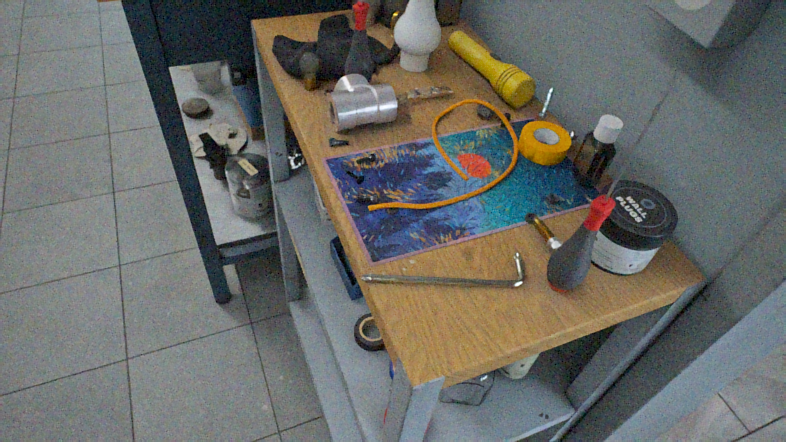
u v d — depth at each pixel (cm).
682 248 56.8
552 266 47.5
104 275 140.9
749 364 78.1
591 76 63.5
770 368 140.9
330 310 82.9
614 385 71.8
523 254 52.6
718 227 52.1
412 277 48.5
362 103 60.7
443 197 56.9
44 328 129.2
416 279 48.5
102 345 127.6
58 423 114.6
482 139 64.4
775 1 42.4
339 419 114.0
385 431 55.7
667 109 54.5
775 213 46.4
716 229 52.3
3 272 138.7
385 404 73.5
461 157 61.7
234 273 145.3
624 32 57.3
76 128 179.1
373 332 80.9
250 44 88.9
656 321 56.7
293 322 136.8
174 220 156.0
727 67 47.4
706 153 51.4
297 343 132.8
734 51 46.5
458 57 77.1
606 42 60.1
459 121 66.6
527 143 61.5
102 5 235.5
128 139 177.8
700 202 53.3
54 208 154.8
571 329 47.3
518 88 67.3
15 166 164.6
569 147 65.1
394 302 47.3
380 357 78.2
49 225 150.5
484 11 81.8
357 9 59.9
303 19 80.3
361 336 78.2
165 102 90.0
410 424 48.6
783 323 62.7
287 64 68.3
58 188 160.2
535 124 64.0
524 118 68.2
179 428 116.3
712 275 54.0
